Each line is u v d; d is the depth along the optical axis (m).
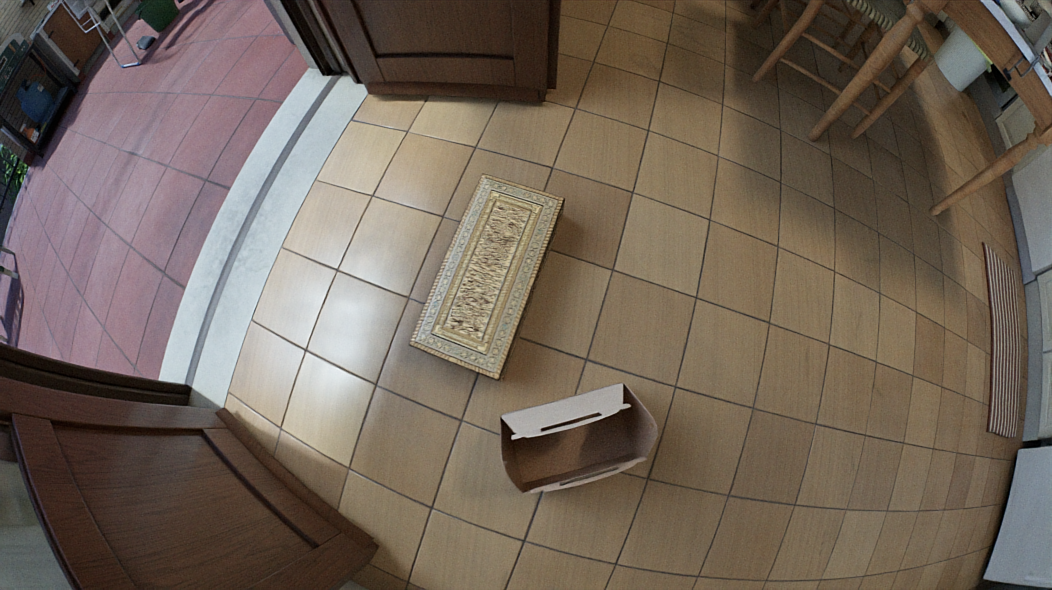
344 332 0.788
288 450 0.706
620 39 1.046
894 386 0.736
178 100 1.051
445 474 0.706
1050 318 0.571
